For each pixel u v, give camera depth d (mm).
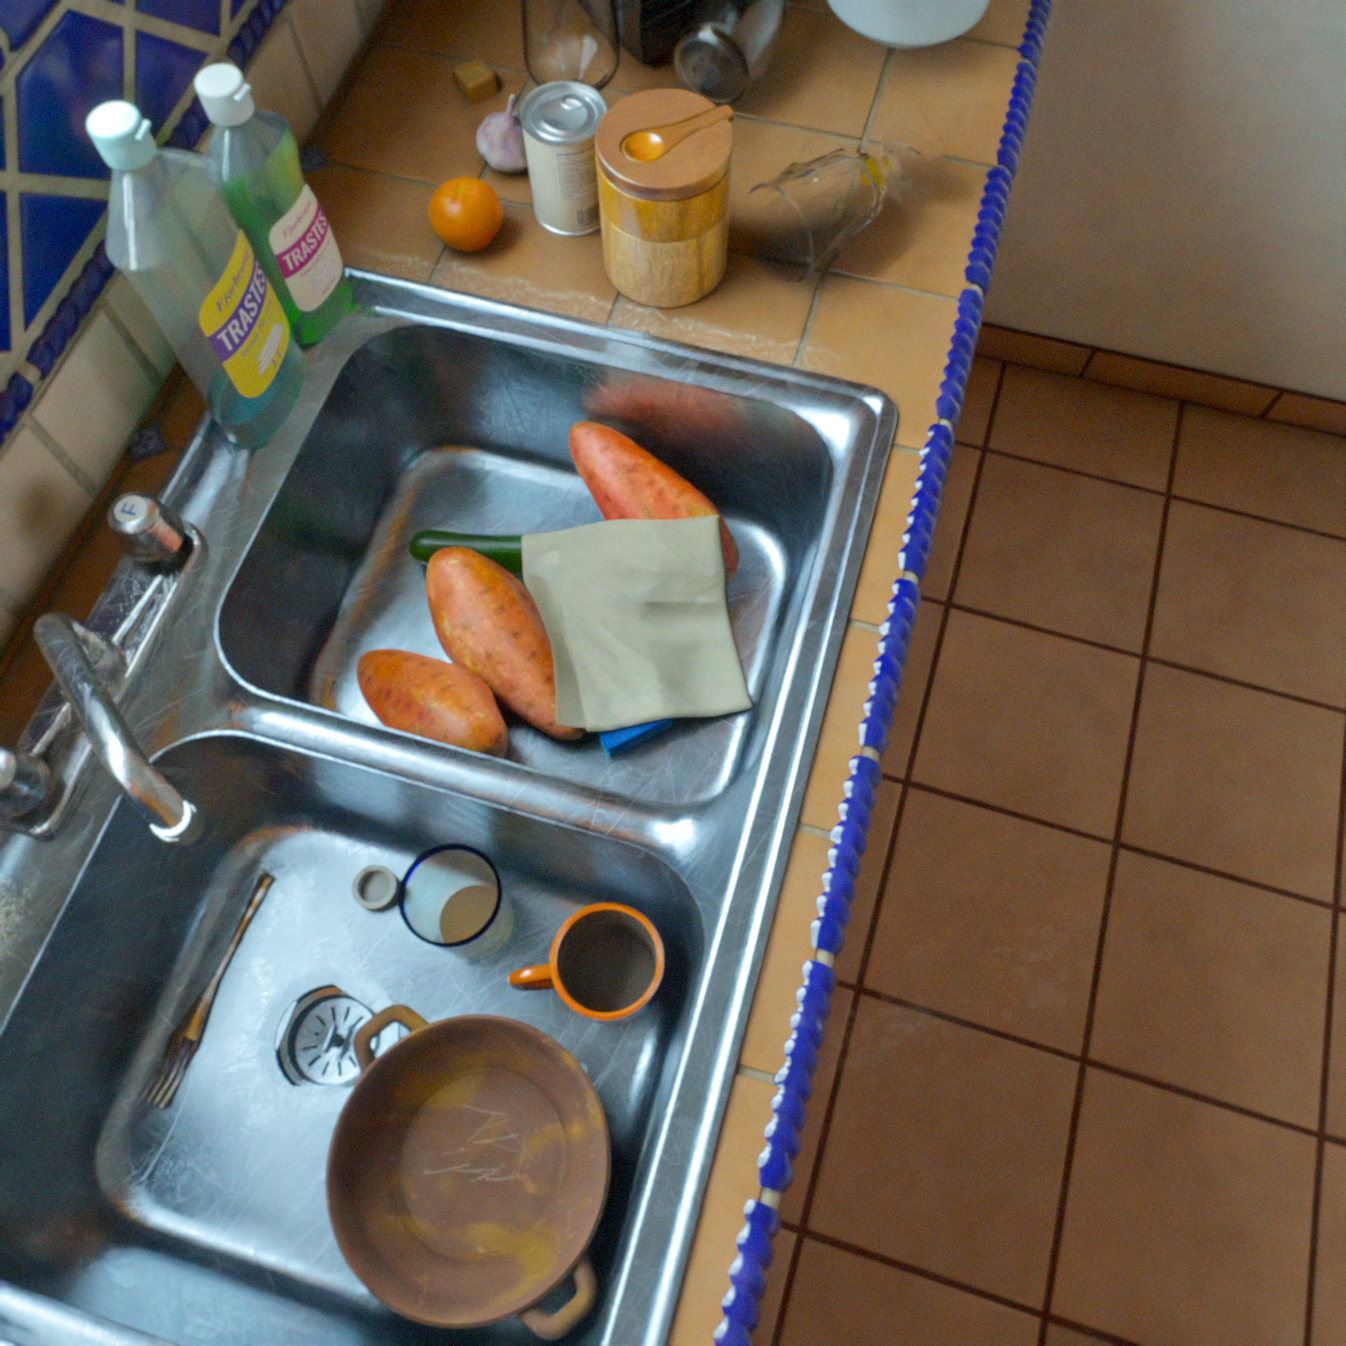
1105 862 1670
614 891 862
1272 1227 1469
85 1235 751
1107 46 1474
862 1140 1514
